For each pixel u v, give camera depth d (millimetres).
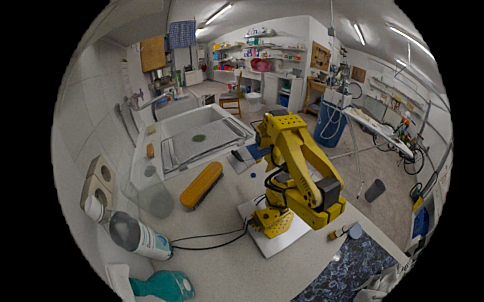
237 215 306
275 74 2611
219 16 1916
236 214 308
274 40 2572
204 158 474
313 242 234
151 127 619
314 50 2139
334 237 218
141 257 130
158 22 246
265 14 1883
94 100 128
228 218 298
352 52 2856
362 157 1764
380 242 157
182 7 1019
